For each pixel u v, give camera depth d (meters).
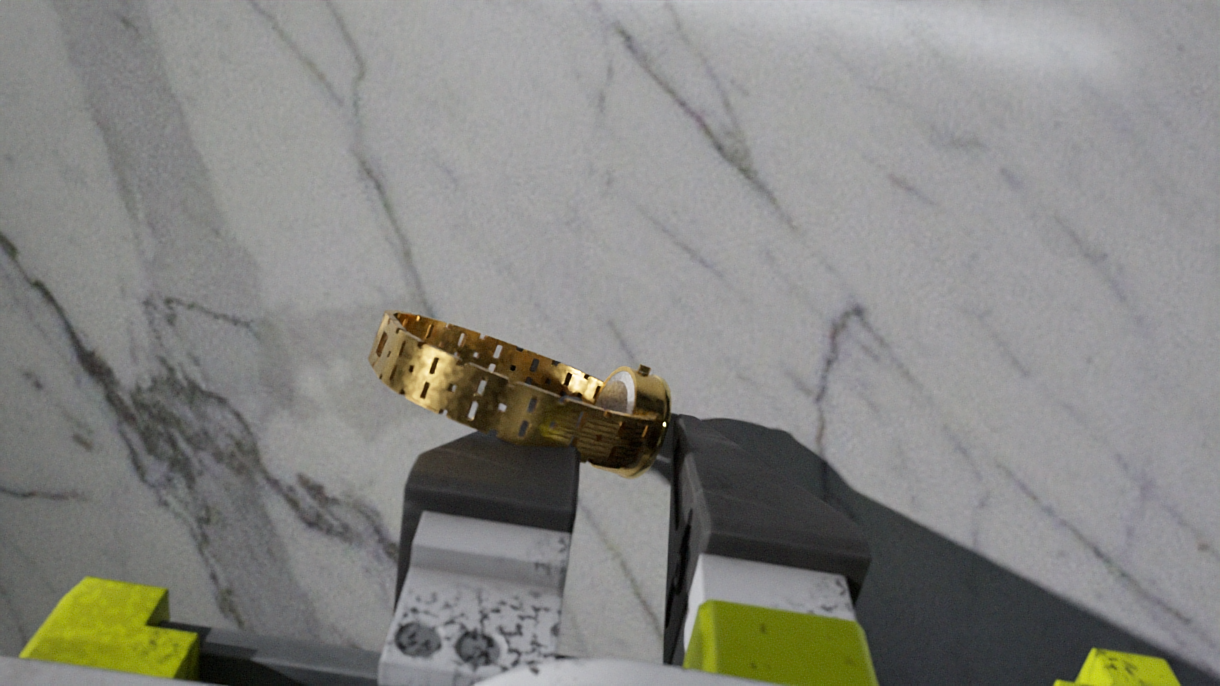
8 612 0.253
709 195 0.232
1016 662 0.229
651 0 0.232
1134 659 0.149
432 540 0.147
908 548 0.230
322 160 0.241
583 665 0.122
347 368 0.242
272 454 0.244
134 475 0.248
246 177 0.243
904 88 0.227
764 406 0.232
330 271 0.241
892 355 0.229
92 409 0.249
